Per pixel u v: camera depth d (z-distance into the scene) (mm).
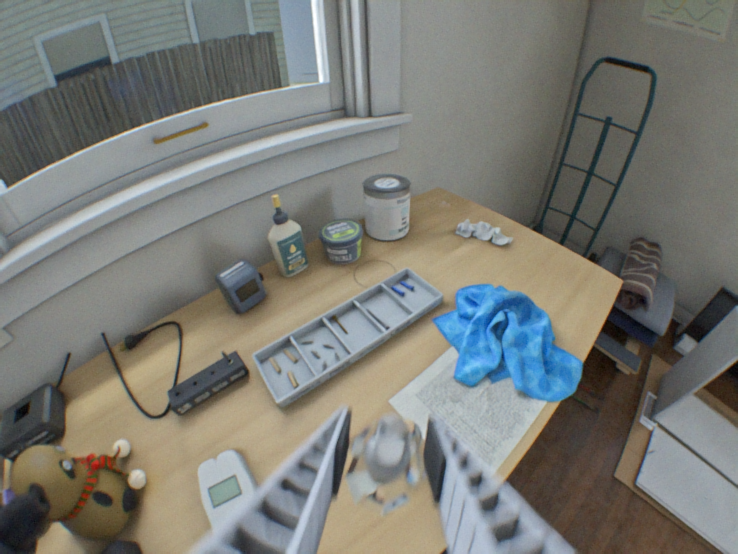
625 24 889
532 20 784
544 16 810
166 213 442
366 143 660
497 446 325
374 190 581
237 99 476
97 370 398
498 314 434
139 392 376
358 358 427
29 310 329
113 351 431
